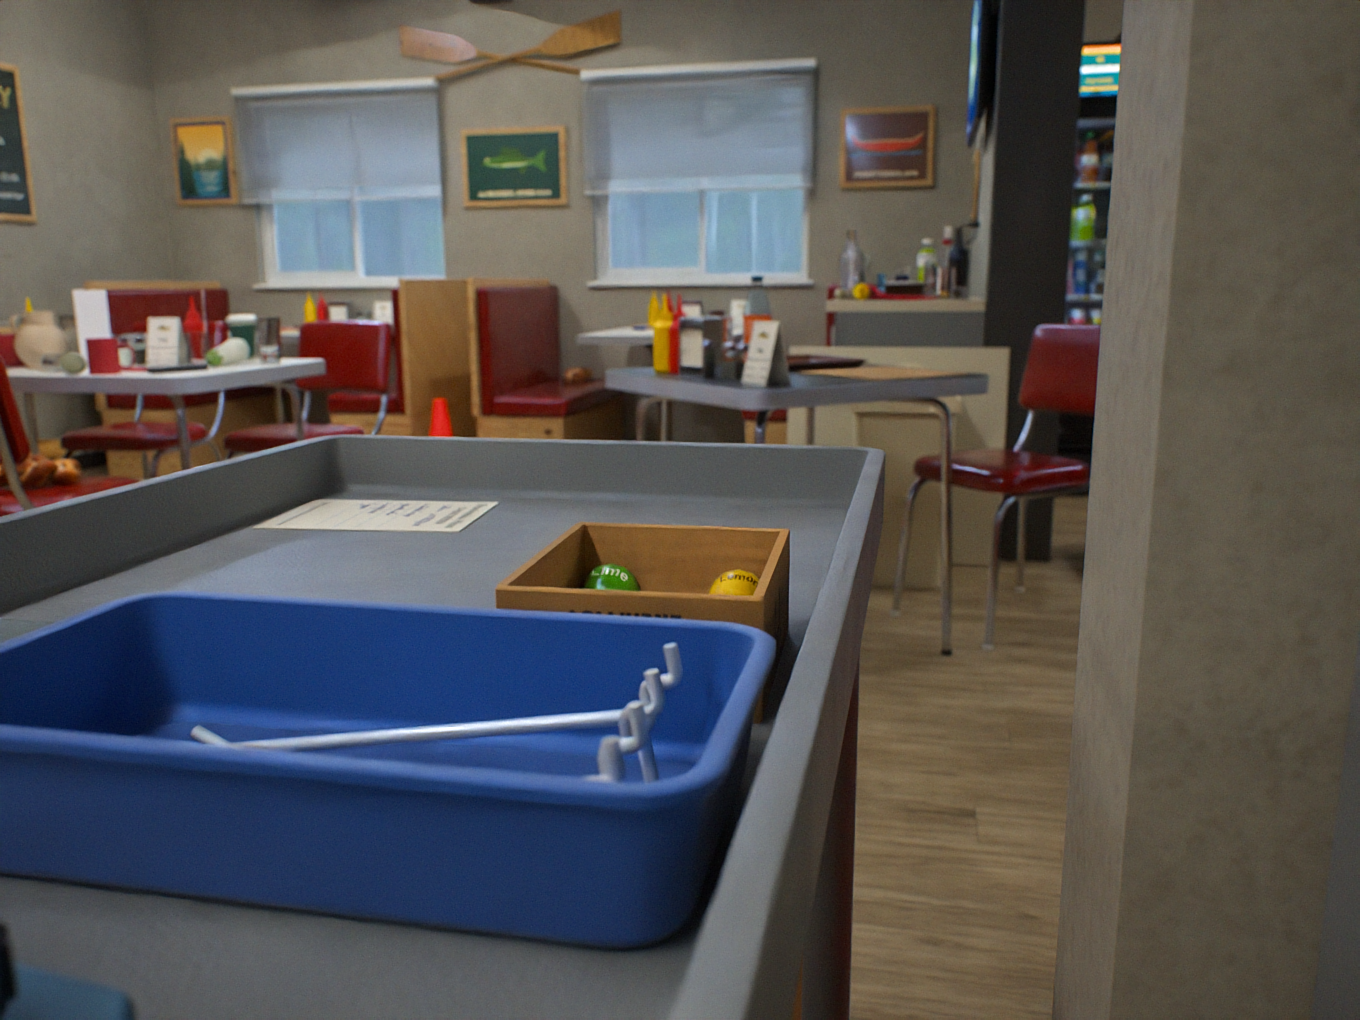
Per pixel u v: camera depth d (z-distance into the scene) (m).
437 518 0.806
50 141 5.881
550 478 0.887
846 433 4.000
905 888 1.849
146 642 0.426
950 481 2.915
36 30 5.762
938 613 3.385
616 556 0.552
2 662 0.364
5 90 5.556
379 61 6.312
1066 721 2.546
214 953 0.283
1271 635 0.319
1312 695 0.319
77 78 6.050
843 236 5.956
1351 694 0.317
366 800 0.279
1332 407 0.303
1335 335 0.299
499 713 0.403
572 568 0.532
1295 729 0.322
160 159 6.725
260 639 0.422
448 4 6.161
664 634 0.388
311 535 0.759
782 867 0.236
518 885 0.278
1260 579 0.316
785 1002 0.254
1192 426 0.312
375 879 0.287
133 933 0.292
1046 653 3.013
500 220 6.347
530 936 0.284
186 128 6.626
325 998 0.265
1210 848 0.335
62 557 0.634
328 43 6.355
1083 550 4.164
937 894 1.830
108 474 6.042
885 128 5.779
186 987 0.269
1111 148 4.962
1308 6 0.285
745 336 2.758
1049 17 3.637
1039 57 3.667
